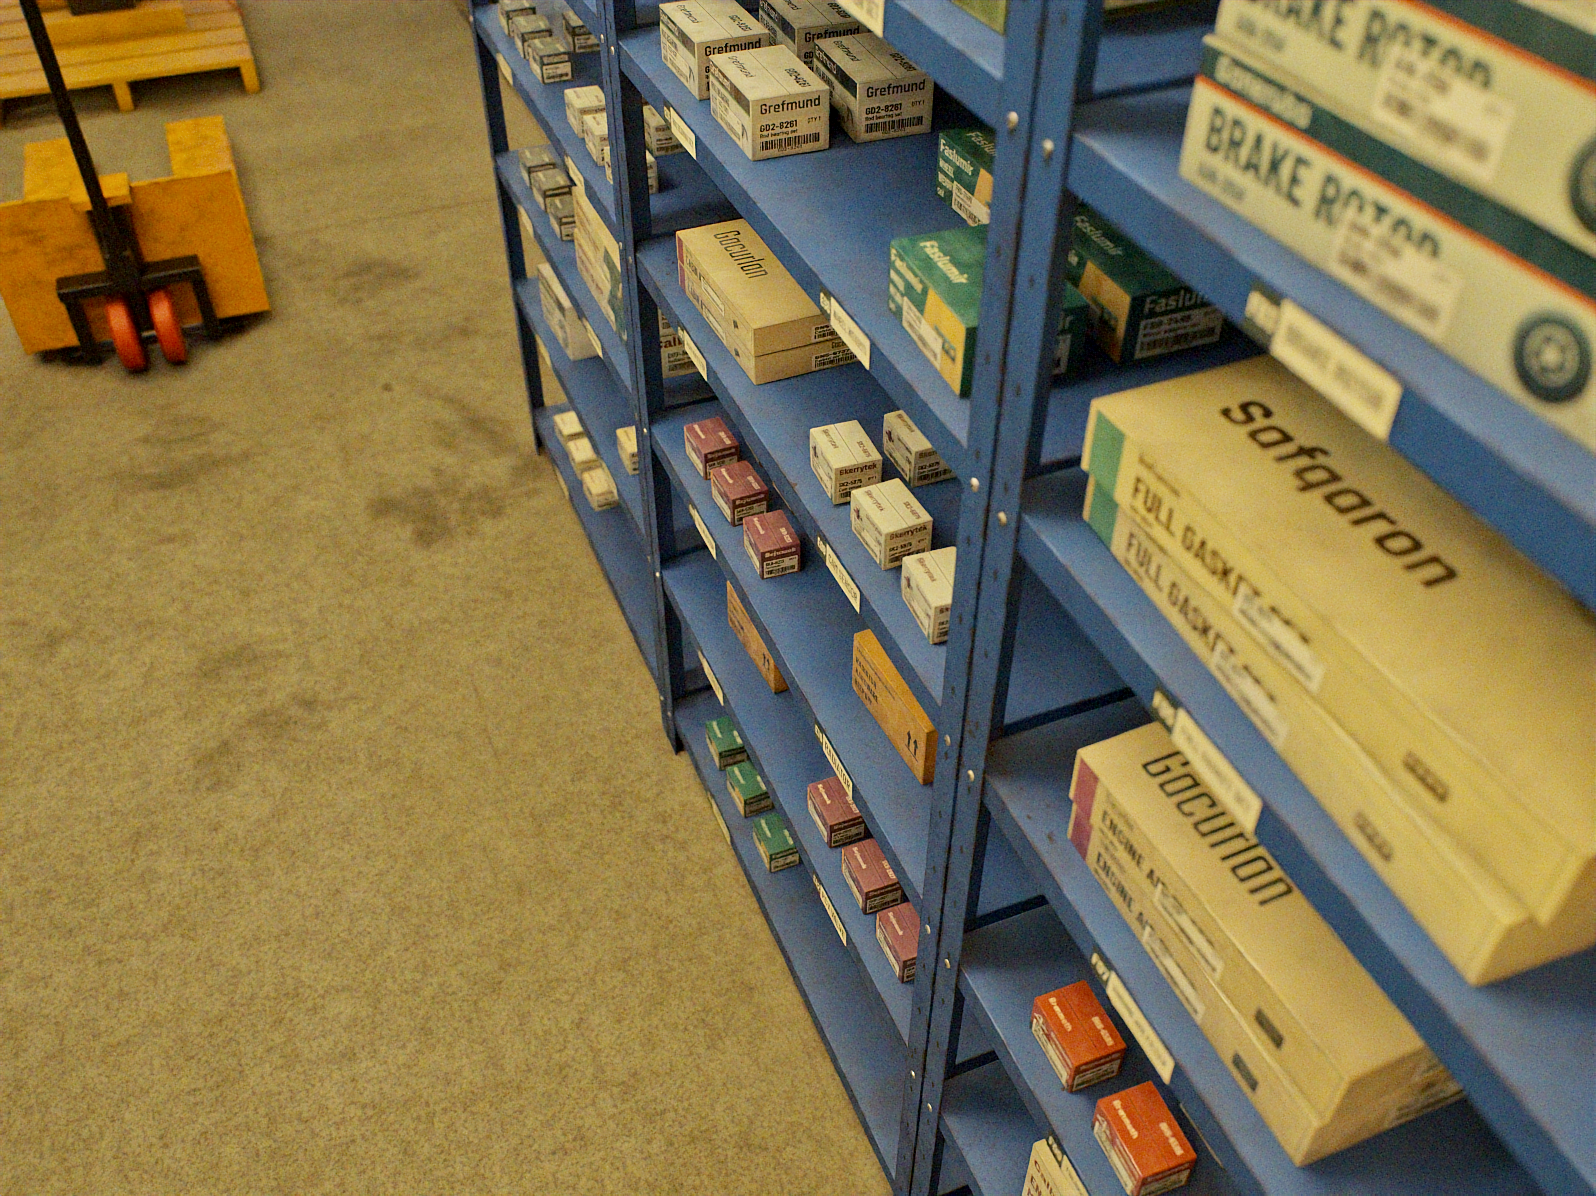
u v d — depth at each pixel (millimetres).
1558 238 523
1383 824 694
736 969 2043
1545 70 507
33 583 2690
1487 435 544
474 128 4272
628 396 2000
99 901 2136
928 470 1375
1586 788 620
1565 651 685
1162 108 780
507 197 2647
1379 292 611
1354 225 614
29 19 2670
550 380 3219
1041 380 908
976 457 965
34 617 2618
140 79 4568
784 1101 1888
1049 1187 1284
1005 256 856
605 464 2303
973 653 1057
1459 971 666
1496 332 561
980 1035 1514
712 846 2212
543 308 2627
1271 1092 868
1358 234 613
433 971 2042
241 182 3996
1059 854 1044
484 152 4143
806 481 1391
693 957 2058
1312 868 721
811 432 1378
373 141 4203
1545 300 535
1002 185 837
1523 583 723
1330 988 843
